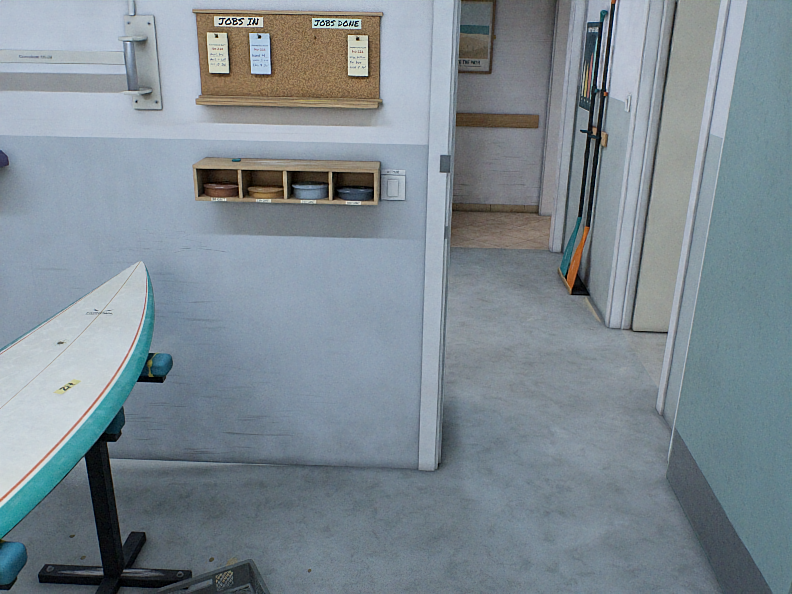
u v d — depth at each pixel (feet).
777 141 6.661
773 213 6.694
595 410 11.105
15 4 7.683
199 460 9.617
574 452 9.984
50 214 8.489
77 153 8.224
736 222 7.510
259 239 8.512
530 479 9.363
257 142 8.113
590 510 8.775
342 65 7.757
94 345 6.369
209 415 9.370
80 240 8.590
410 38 7.675
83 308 7.047
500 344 13.375
